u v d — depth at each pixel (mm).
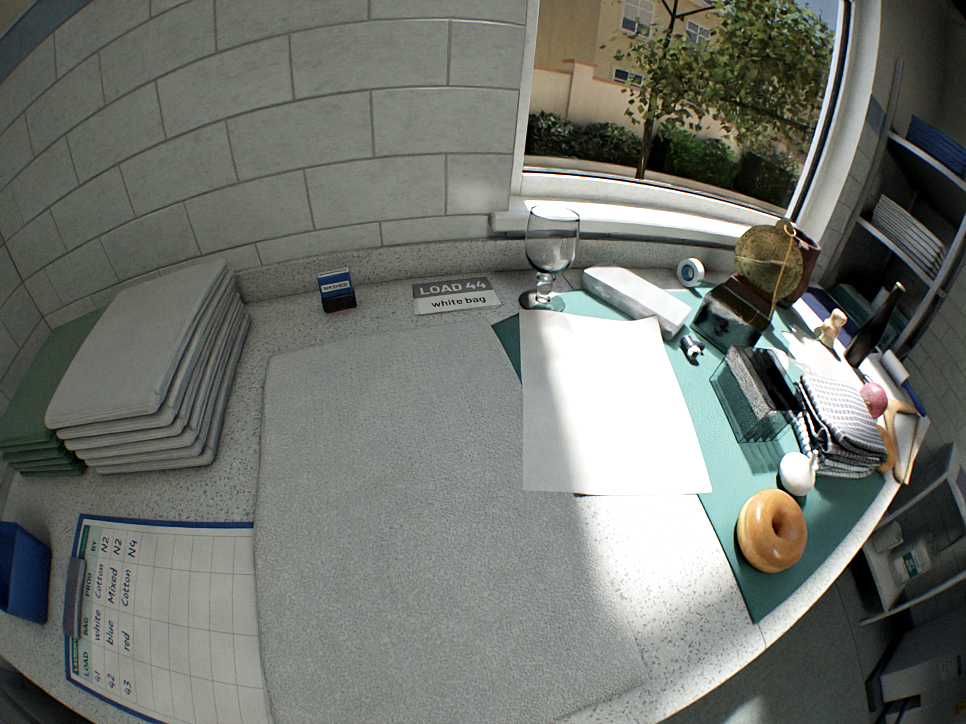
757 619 209
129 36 127
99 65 129
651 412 385
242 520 271
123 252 356
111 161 248
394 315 484
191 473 294
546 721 171
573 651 212
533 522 291
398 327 466
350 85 319
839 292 756
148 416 227
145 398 215
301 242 467
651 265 631
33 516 184
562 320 488
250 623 205
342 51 280
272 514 273
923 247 367
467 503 303
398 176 433
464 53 316
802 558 242
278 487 294
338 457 325
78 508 224
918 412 401
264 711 153
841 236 671
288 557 250
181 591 206
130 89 190
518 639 222
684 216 612
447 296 514
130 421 222
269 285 488
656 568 262
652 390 408
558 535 283
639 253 603
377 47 288
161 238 374
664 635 218
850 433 271
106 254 342
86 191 252
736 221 680
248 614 210
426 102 361
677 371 434
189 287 328
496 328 470
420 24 275
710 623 218
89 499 237
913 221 376
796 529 234
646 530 288
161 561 219
